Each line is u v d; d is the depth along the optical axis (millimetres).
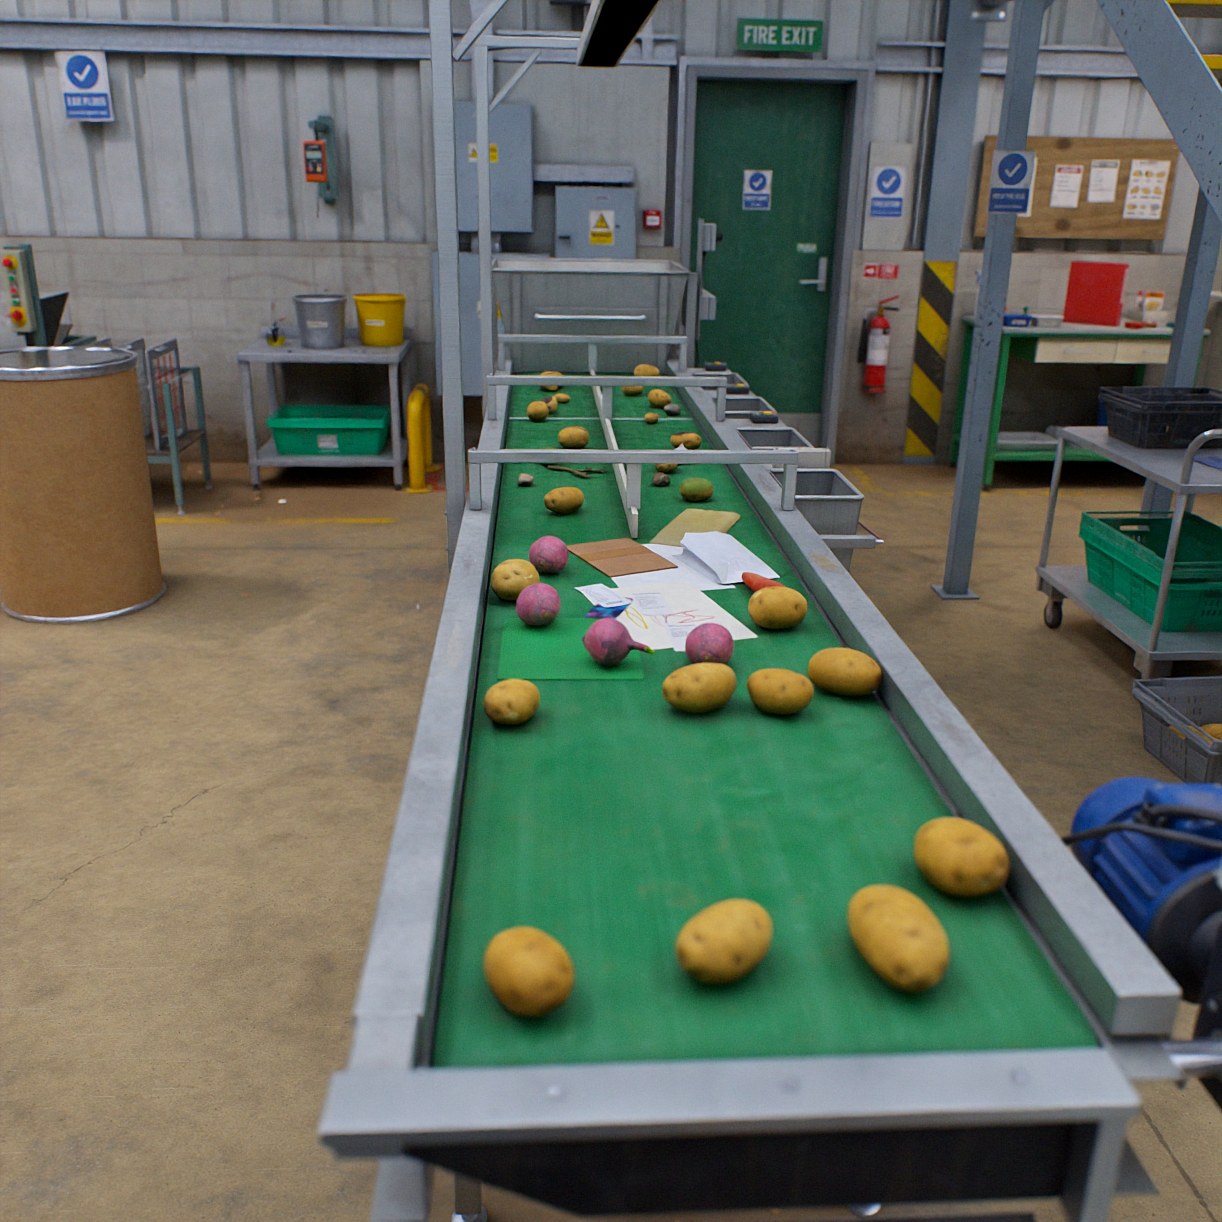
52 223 6122
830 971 1094
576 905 1187
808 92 6207
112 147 5998
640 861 1266
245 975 2355
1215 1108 2061
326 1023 2226
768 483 2674
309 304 5813
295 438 5994
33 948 2425
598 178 6062
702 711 1605
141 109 5970
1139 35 3210
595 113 6036
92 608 4190
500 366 4180
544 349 4426
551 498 2545
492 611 1991
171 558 4901
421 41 5915
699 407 3570
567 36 5950
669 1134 810
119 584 4228
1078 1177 880
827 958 1113
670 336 4201
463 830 1320
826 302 6599
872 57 6091
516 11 5900
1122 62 6166
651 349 4452
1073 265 6145
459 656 1671
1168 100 3065
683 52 6024
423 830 1223
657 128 6080
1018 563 5048
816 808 1381
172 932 2485
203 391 6400
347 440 6014
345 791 3068
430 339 6381
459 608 1858
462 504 2477
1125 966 1030
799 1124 814
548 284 4351
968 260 6420
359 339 6296
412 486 6022
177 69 5893
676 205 6222
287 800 3019
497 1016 1027
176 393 6394
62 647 3962
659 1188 877
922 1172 888
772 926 1159
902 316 6504
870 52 6092
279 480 6184
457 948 1117
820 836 1321
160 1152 1926
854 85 6113
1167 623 3653
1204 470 3505
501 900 1193
